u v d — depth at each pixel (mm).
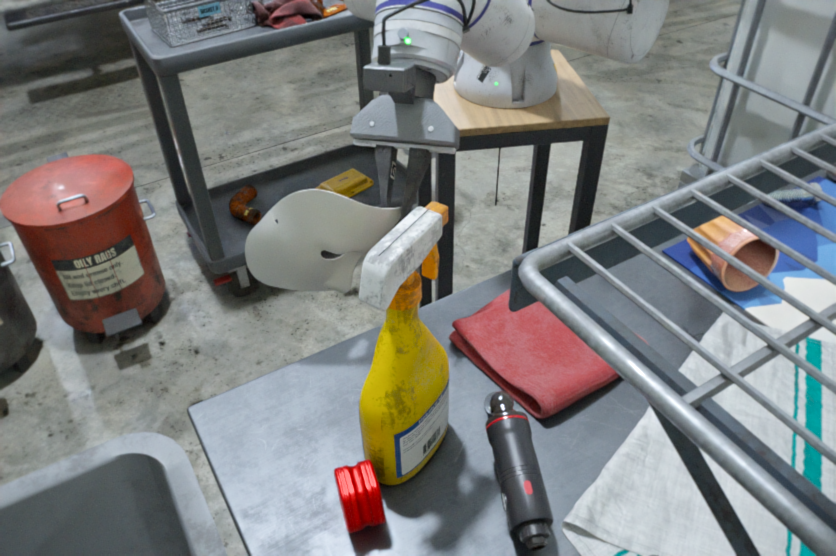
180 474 656
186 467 662
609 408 710
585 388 704
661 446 666
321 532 608
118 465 679
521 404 711
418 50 686
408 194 723
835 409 699
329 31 1769
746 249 862
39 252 1789
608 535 597
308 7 1774
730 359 753
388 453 603
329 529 610
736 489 630
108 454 675
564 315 296
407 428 591
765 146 1420
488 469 656
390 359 558
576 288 315
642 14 1003
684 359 761
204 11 1715
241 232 2170
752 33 1327
